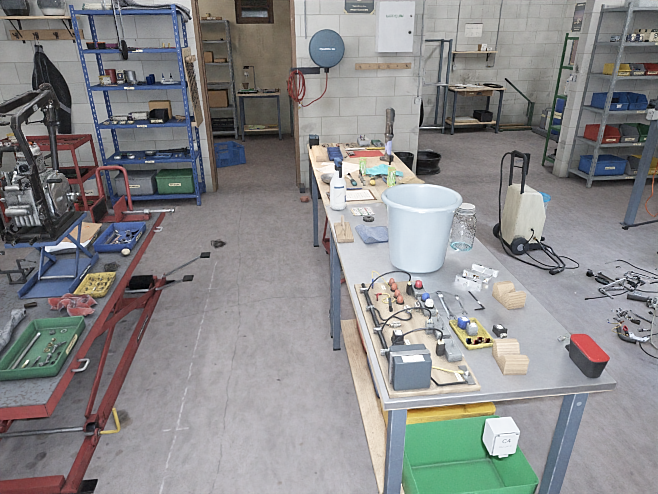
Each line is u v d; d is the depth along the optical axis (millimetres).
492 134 8012
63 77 4652
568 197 5040
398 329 1373
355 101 5071
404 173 2890
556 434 1326
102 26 4516
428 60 7994
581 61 5175
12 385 1643
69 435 2138
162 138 5013
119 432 2152
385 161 3153
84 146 4960
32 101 2053
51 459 2019
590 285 3331
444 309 1496
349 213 2276
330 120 5127
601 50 5130
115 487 1893
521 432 2131
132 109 4859
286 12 7452
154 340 2786
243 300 3187
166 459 2014
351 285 1640
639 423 2173
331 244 2532
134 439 2114
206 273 3544
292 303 3147
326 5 4651
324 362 2589
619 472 1936
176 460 2009
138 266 3659
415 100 5094
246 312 3052
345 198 2305
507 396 1162
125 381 2463
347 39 4803
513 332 1380
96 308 2093
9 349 1748
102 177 4896
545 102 8523
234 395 2362
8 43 4490
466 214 1815
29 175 1901
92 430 2085
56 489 1845
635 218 4477
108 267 2453
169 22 4564
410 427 1678
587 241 4010
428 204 1815
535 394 1169
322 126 5145
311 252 3860
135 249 2652
